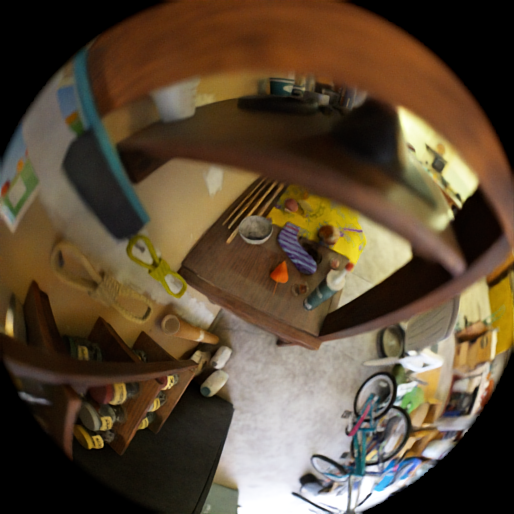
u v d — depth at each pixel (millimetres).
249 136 151
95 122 82
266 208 773
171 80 70
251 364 1289
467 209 75
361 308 315
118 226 192
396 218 105
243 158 140
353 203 157
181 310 779
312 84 598
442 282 111
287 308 546
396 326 1368
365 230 2129
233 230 710
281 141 145
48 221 131
